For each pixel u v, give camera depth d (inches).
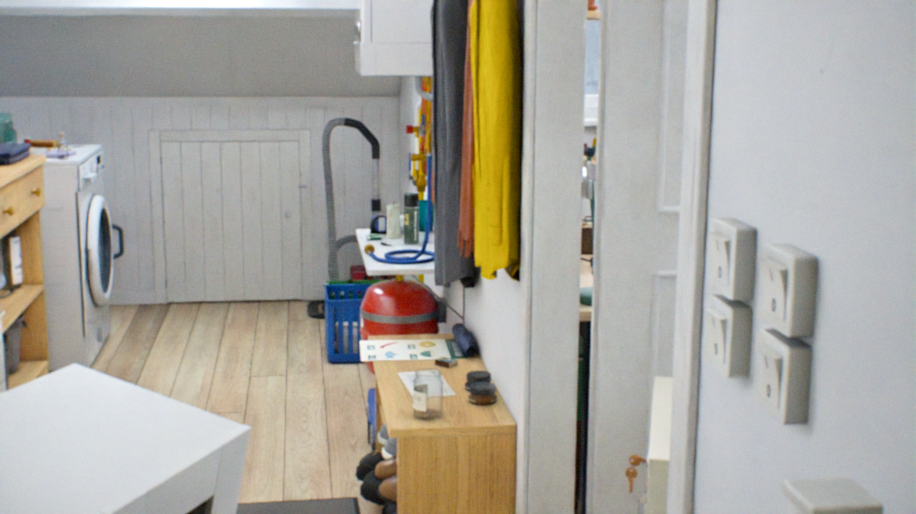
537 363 105.09
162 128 230.20
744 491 54.57
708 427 59.27
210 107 230.61
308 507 138.63
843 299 44.25
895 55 40.07
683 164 60.62
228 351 203.32
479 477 112.37
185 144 230.78
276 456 155.27
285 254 237.34
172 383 185.49
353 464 152.64
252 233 235.71
